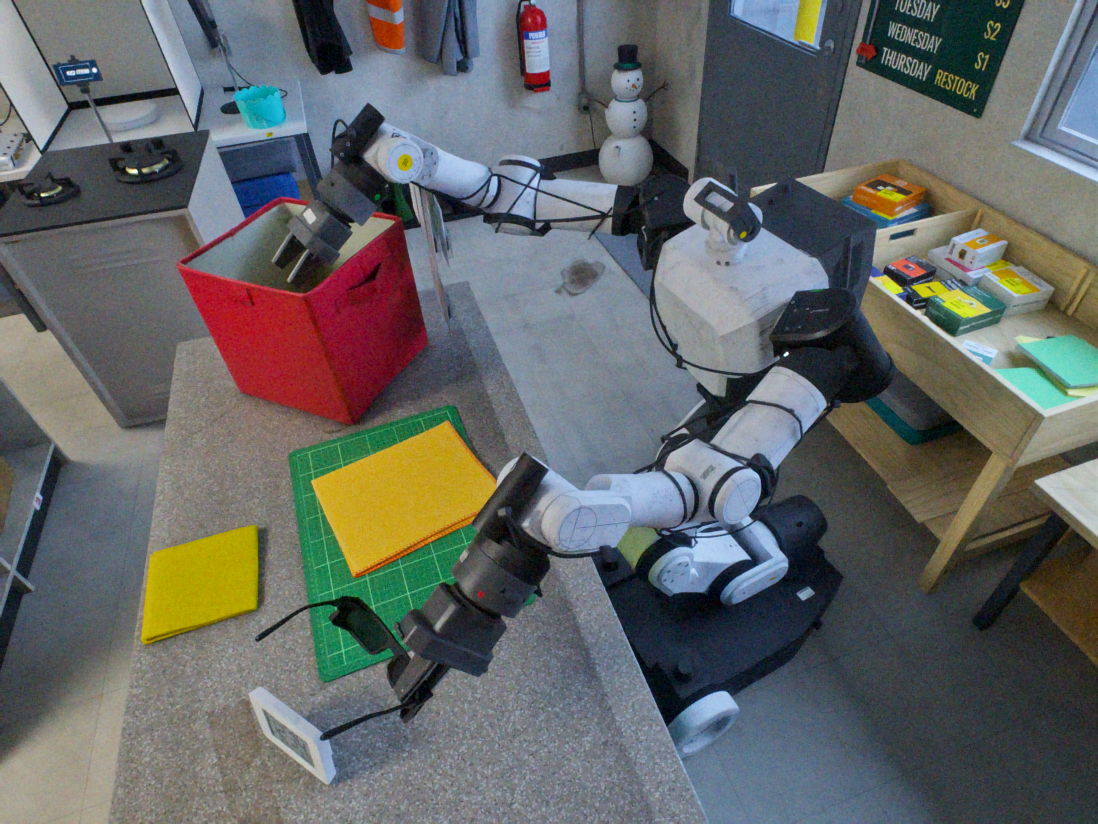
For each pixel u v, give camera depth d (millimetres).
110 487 2406
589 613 912
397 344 1268
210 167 2526
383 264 1164
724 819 1556
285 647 895
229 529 1045
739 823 1549
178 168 2339
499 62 3677
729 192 935
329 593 950
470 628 701
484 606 697
